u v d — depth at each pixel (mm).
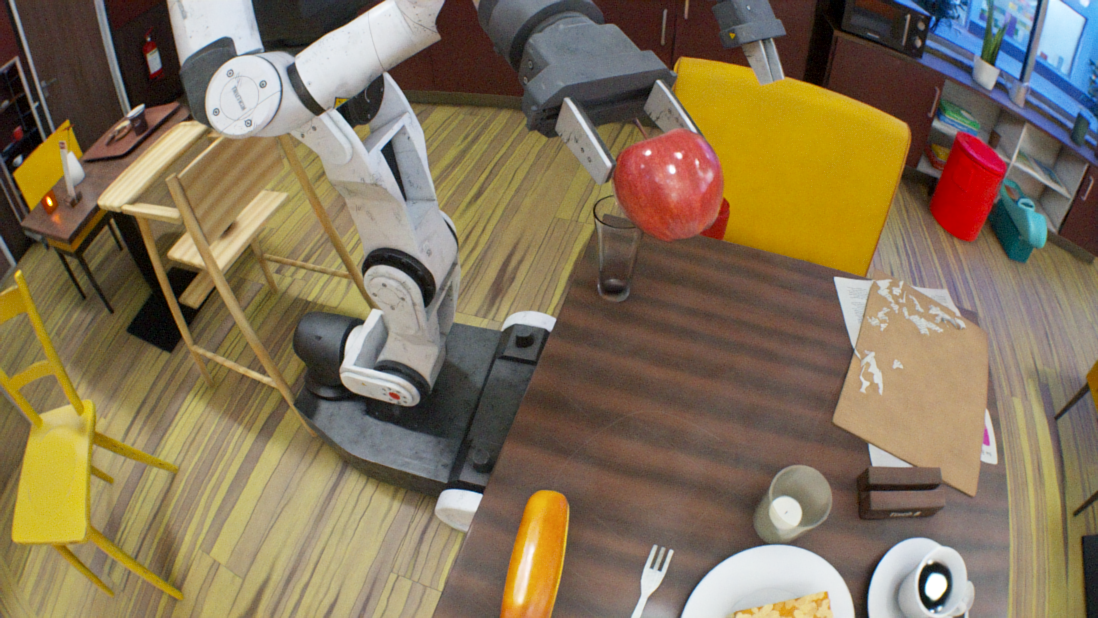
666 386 610
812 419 572
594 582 457
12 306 639
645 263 750
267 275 1667
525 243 1910
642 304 697
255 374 1261
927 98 1885
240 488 1240
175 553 1062
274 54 405
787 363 628
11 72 1388
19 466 1093
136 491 1171
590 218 2005
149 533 1084
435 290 909
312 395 1270
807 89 964
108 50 2443
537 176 2200
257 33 394
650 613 433
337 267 1843
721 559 467
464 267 1829
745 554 451
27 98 1538
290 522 1190
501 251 1882
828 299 702
